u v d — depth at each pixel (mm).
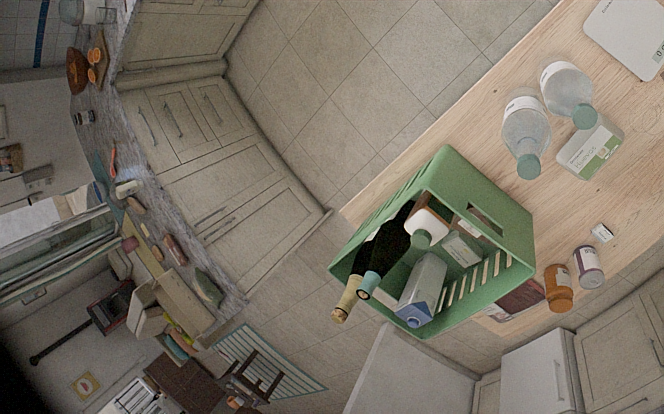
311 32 1568
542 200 671
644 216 671
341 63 1564
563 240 667
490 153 674
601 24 669
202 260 633
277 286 1484
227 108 1349
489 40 1579
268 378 1390
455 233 638
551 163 675
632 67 667
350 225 1526
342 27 1571
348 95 1558
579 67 683
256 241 939
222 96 1367
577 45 685
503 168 673
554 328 1512
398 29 1575
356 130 1552
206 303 619
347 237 1522
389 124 1556
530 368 1236
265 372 1396
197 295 619
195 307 570
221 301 625
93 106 641
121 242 525
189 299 607
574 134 642
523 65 682
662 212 672
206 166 975
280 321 1462
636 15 671
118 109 648
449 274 651
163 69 995
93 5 590
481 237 596
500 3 1586
